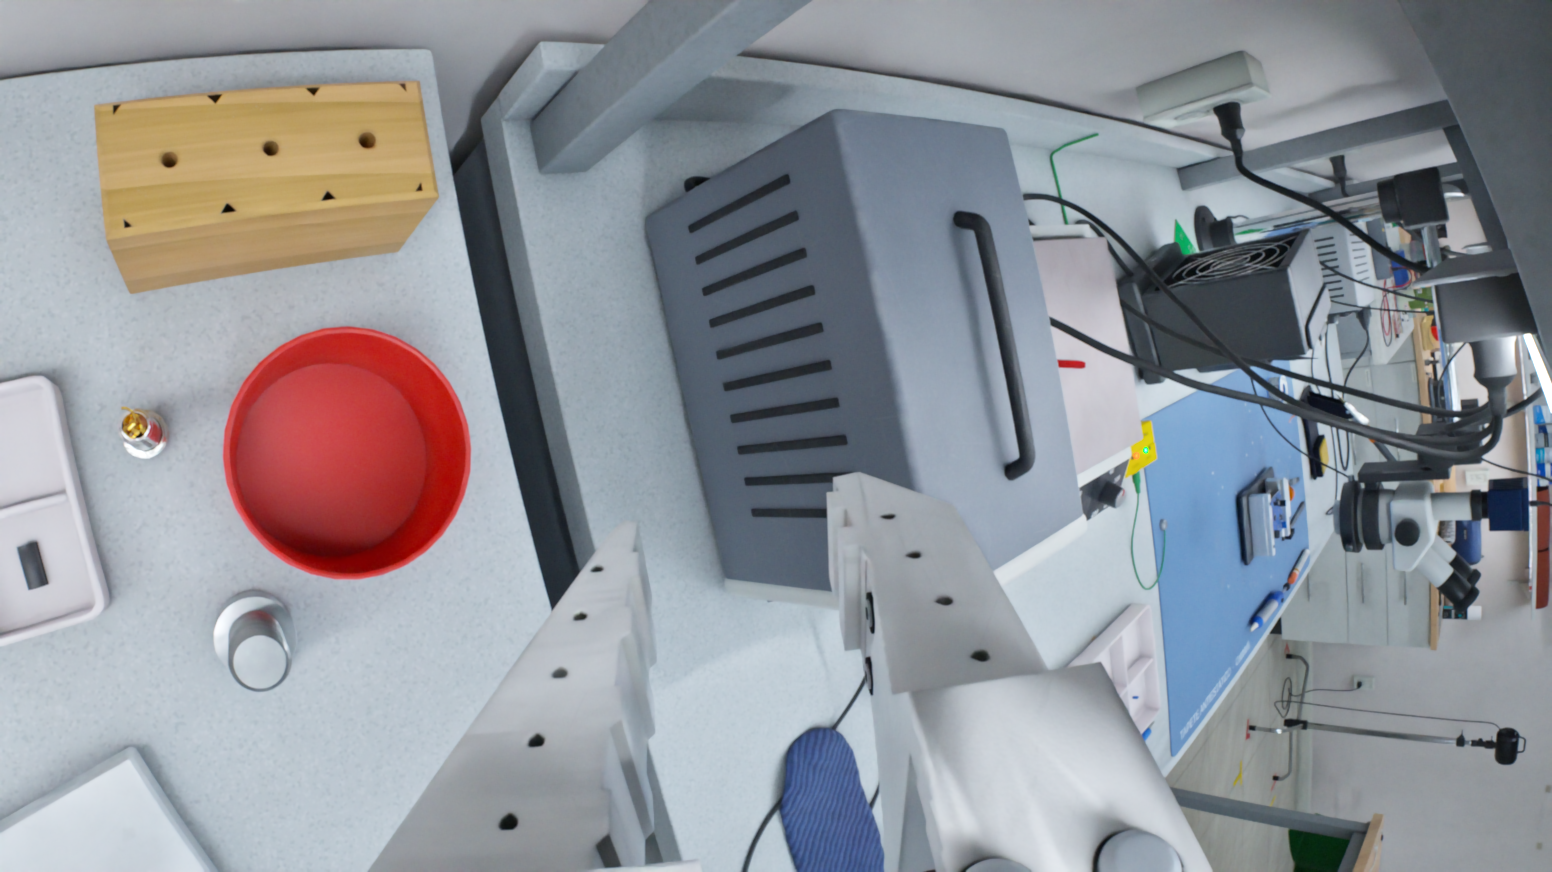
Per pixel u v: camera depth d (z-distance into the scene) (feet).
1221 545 3.084
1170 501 2.737
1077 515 1.275
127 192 0.596
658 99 1.067
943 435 1.057
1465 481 9.591
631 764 0.254
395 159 0.765
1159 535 2.660
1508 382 1.076
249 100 0.668
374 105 0.750
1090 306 1.933
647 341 1.403
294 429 0.878
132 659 0.748
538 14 1.127
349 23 0.979
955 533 0.319
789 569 1.278
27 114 0.679
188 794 0.770
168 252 0.684
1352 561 9.805
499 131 1.259
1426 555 2.606
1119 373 2.012
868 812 1.652
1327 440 4.597
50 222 0.705
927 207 1.070
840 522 0.352
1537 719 8.945
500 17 1.103
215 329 0.832
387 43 1.074
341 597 0.913
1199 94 2.005
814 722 1.596
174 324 0.801
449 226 1.025
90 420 0.736
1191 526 2.864
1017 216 1.217
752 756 1.493
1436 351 9.252
